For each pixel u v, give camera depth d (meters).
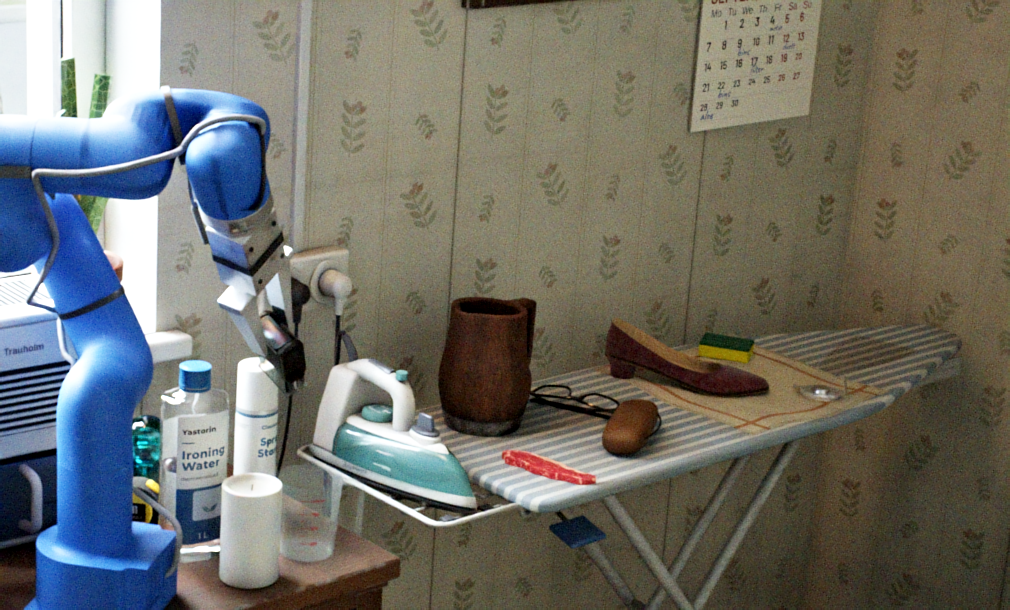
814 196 3.576
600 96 3.154
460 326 2.822
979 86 3.422
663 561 3.567
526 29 3.012
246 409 2.492
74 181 2.120
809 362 3.268
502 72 3.003
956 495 3.585
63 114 2.527
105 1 2.670
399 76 2.874
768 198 3.493
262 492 2.349
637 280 3.325
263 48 2.705
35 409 2.378
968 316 3.508
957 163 3.477
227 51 2.669
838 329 3.723
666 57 3.229
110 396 2.192
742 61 3.338
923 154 3.526
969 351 3.518
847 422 3.056
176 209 2.681
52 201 2.214
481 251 3.072
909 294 3.593
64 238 2.255
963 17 3.425
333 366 2.857
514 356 2.838
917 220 3.556
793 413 3.036
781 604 3.839
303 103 2.760
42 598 2.255
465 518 2.597
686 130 3.307
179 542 2.297
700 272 3.426
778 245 3.546
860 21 3.530
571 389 3.075
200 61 2.645
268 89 2.728
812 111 3.509
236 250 2.187
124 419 2.209
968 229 3.481
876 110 3.585
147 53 2.620
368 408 2.739
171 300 2.714
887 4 3.535
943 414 3.578
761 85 3.386
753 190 3.461
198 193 2.127
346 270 2.860
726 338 3.280
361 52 2.817
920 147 3.528
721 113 3.338
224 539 2.352
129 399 2.217
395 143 2.902
